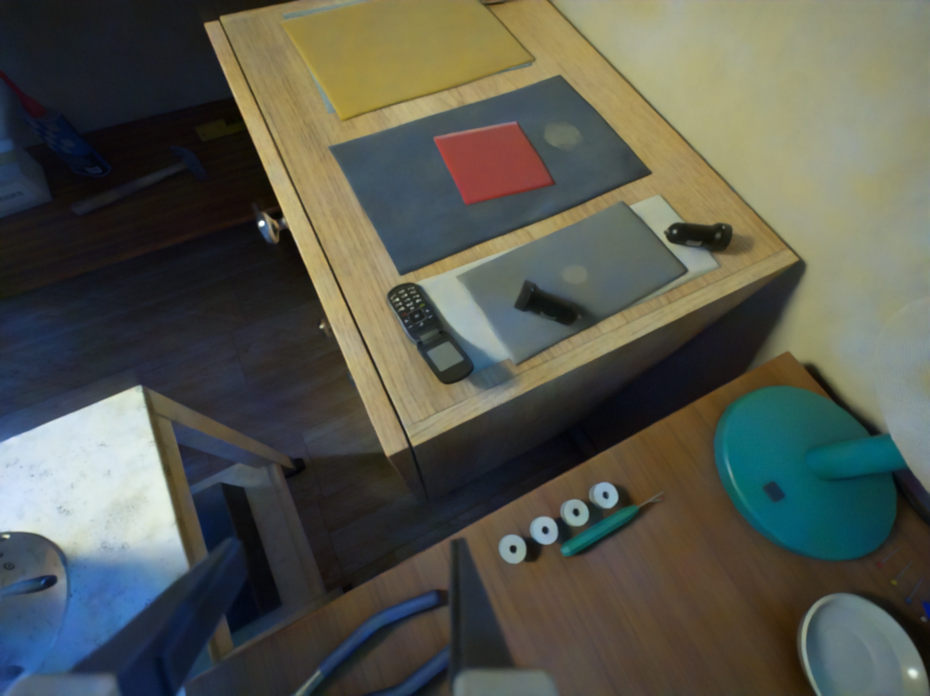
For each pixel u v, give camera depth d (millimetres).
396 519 1020
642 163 440
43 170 1105
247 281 1274
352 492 1040
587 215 409
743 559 333
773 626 315
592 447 1034
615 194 422
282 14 516
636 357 461
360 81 471
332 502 1028
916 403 205
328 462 1067
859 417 428
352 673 290
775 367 407
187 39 1161
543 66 502
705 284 382
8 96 1092
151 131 1185
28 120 963
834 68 336
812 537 325
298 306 1248
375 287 362
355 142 430
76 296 1223
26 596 374
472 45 510
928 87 294
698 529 341
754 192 434
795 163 389
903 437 209
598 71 504
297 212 394
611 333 355
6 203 1017
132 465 455
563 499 345
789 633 314
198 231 1052
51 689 58
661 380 696
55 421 470
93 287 1238
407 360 335
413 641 299
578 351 347
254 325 1215
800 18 343
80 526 428
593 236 395
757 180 426
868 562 338
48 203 1062
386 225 387
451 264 376
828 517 329
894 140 321
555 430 872
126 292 1237
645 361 538
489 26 527
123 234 1035
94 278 1250
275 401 1125
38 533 424
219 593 85
